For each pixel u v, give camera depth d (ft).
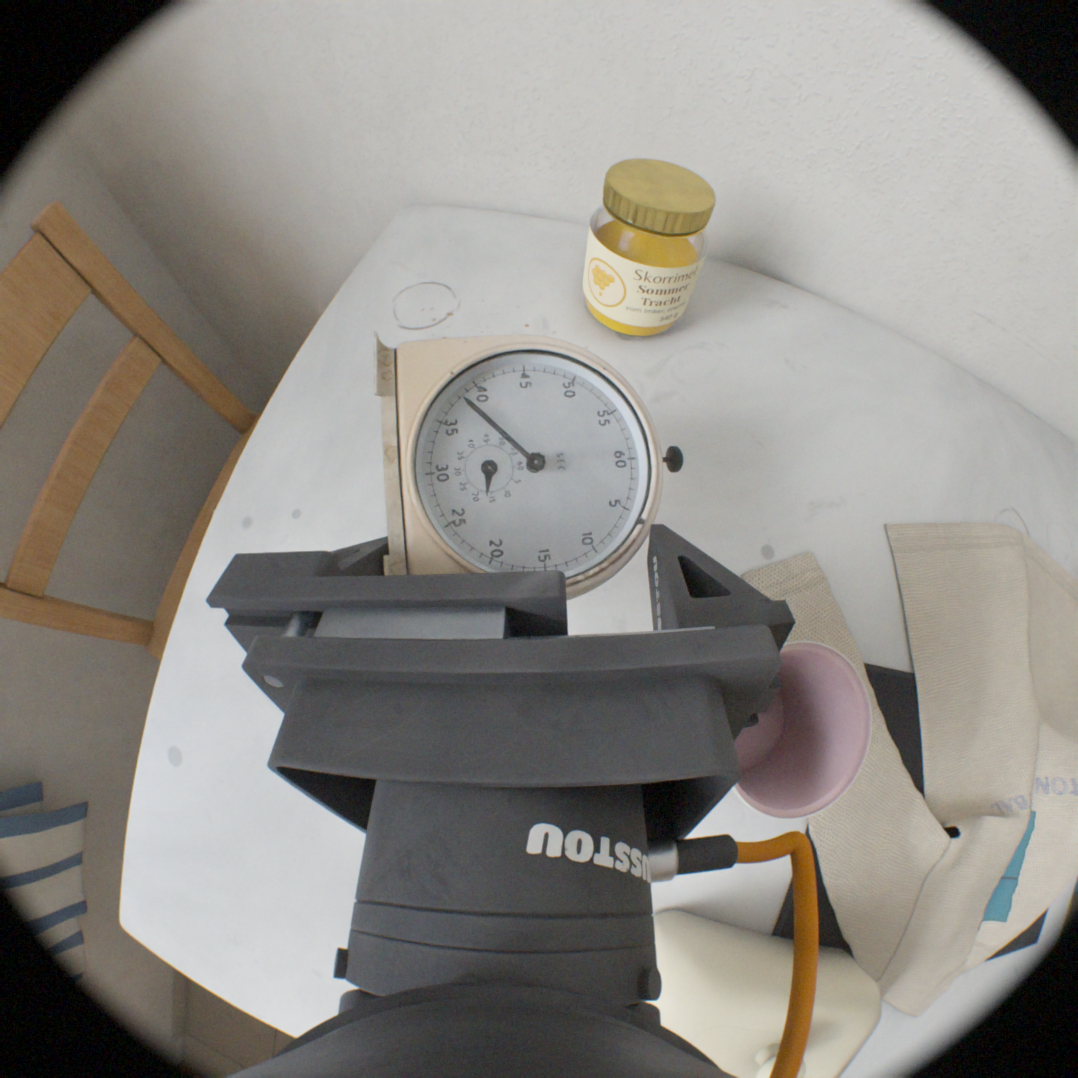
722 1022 0.374
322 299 1.601
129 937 1.538
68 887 1.021
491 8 0.534
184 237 1.280
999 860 0.522
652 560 0.462
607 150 0.833
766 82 0.564
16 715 1.073
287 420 0.834
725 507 0.802
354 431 0.828
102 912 1.374
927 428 0.891
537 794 0.207
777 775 0.586
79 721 1.460
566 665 0.239
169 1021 1.640
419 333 0.906
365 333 0.906
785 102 0.589
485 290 0.950
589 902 0.171
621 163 0.650
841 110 0.552
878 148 0.589
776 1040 0.354
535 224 1.036
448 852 0.181
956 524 0.805
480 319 0.920
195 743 0.632
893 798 0.620
